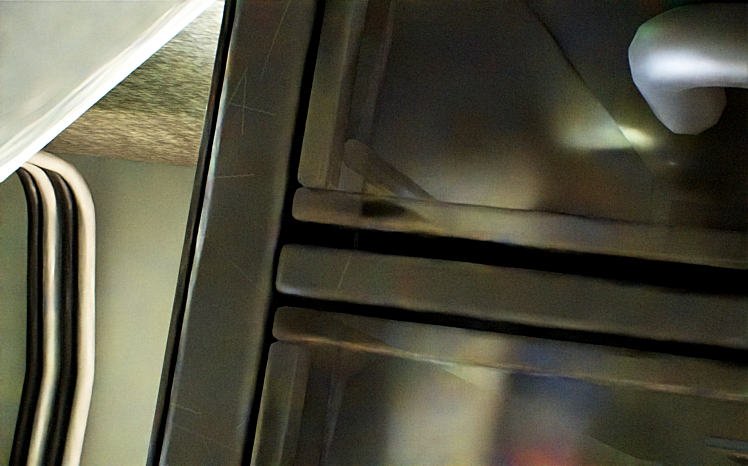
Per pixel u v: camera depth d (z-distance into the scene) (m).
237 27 0.262
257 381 0.254
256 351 0.254
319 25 0.261
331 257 0.252
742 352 0.237
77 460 0.709
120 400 0.714
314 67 0.261
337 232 0.277
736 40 0.209
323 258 0.253
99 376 0.718
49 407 0.715
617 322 0.240
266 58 0.260
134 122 0.648
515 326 0.248
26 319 0.731
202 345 0.255
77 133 0.686
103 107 0.631
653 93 0.223
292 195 0.258
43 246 0.734
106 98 0.615
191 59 0.541
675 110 0.229
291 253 0.254
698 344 0.238
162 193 0.724
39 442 0.713
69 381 0.714
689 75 0.214
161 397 0.257
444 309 0.247
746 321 0.236
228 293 0.255
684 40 0.212
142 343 0.716
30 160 0.692
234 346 0.254
